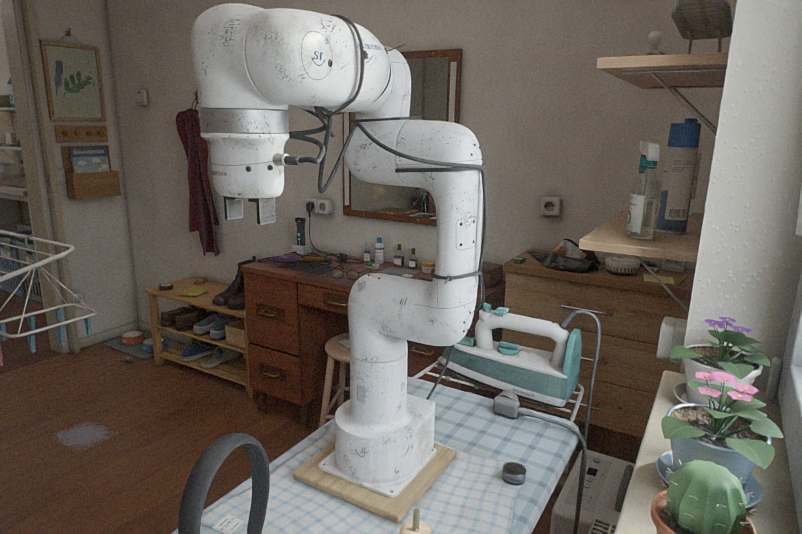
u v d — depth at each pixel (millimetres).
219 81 455
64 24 3063
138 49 3169
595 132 2005
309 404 2771
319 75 451
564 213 2121
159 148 3252
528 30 2051
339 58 468
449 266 638
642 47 1873
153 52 3110
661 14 1826
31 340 1624
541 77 2062
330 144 2617
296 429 2542
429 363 2052
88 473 2197
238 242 3073
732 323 878
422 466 789
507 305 2011
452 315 656
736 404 608
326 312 2520
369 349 724
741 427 627
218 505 723
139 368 3138
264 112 468
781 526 572
